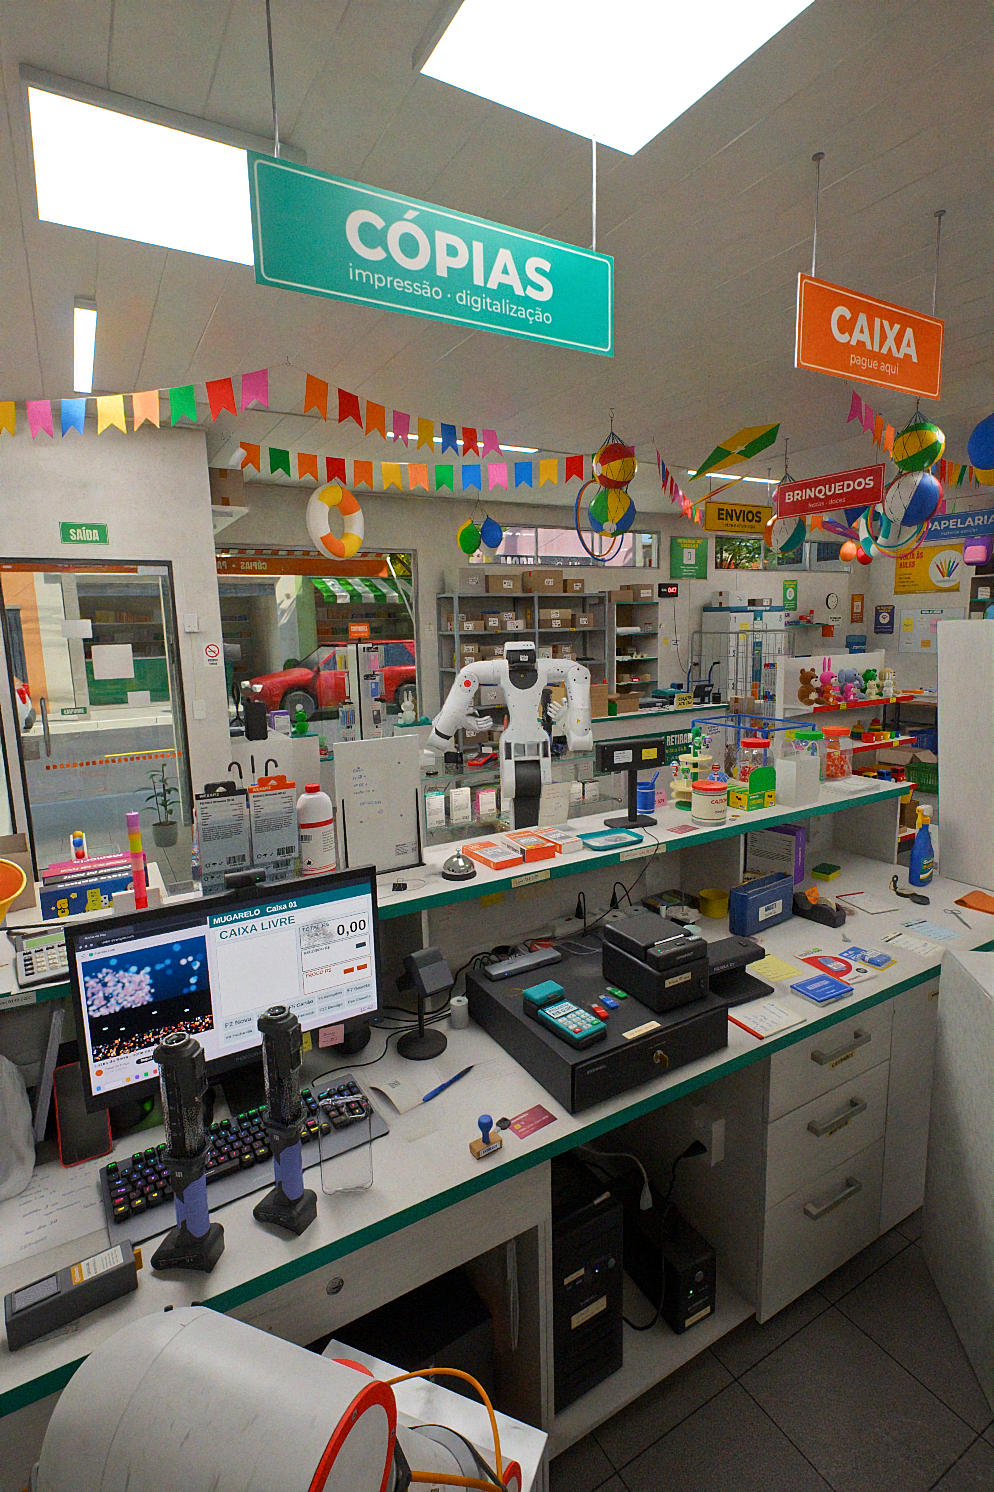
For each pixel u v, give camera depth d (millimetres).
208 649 4564
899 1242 1962
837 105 1742
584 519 7997
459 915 2012
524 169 1962
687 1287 1624
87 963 1229
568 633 8073
